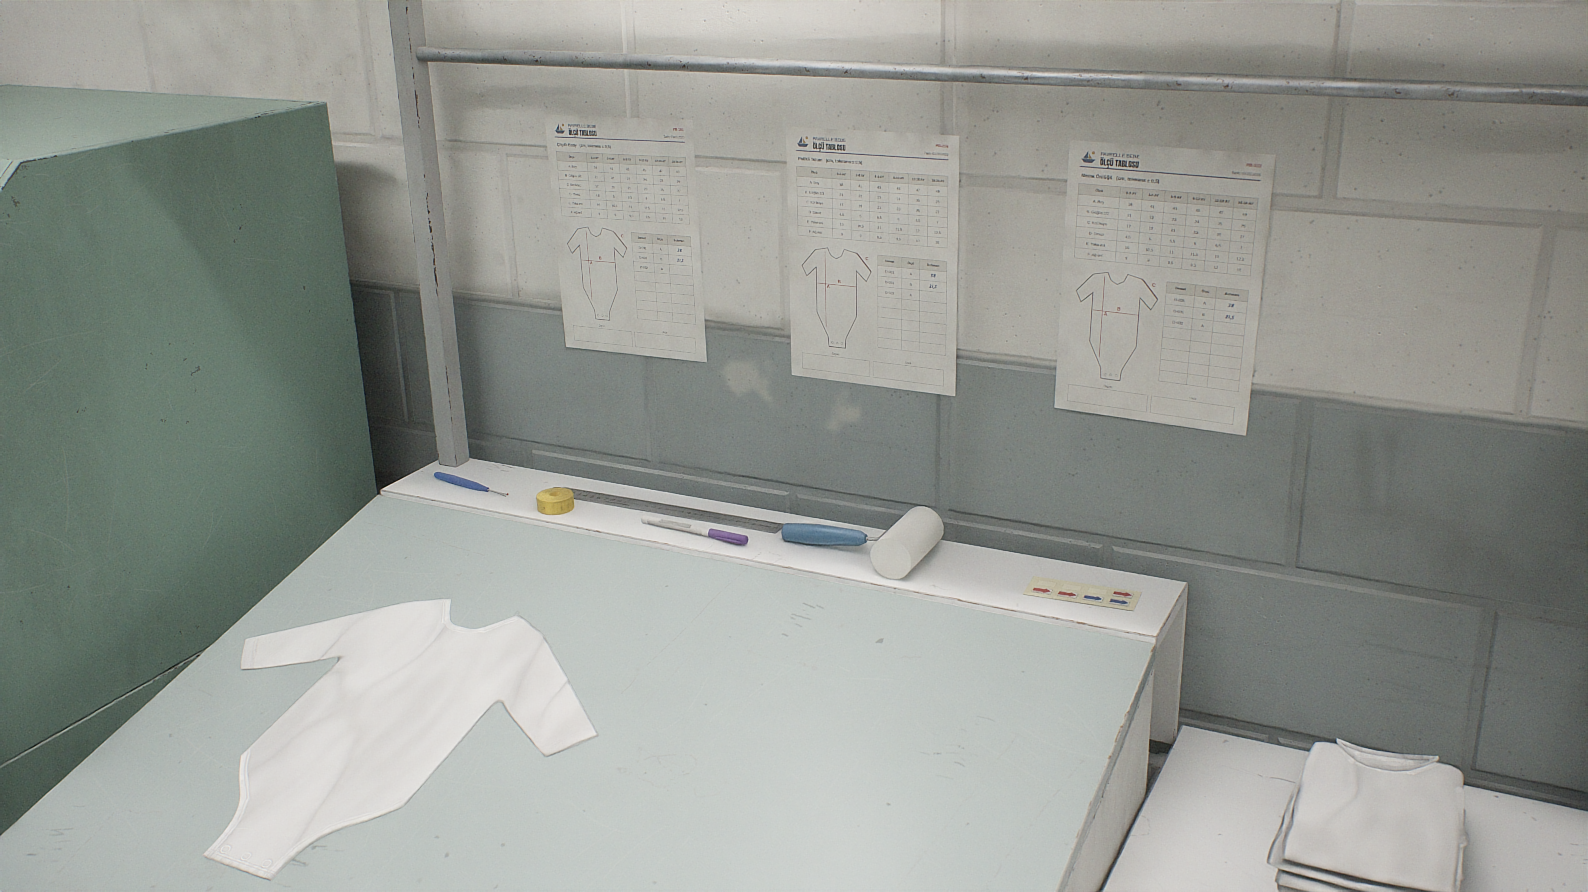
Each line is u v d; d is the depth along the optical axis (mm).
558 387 2012
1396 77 1443
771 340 1843
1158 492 1686
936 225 1697
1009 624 1615
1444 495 1549
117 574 1743
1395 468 1562
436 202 1946
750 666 1612
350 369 2042
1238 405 1612
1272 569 1660
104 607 1733
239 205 1830
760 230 1800
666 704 1580
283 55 2036
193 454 1819
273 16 2021
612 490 1971
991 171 1650
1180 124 1545
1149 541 1710
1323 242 1521
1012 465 1755
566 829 1451
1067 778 1423
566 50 1839
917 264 1723
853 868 1366
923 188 1690
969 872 1346
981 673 1557
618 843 1428
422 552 1866
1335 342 1548
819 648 1622
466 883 1410
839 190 1736
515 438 2076
